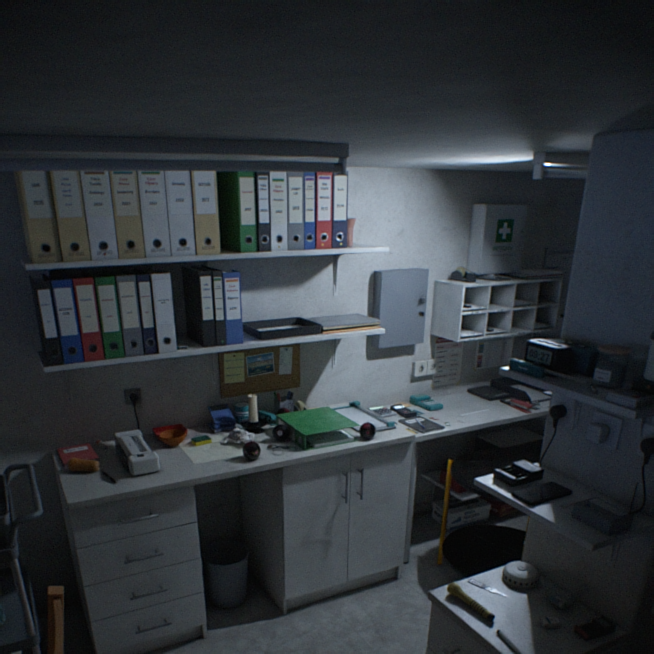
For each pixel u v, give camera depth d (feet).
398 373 11.348
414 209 10.195
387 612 9.907
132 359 8.011
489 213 10.460
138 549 8.164
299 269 9.692
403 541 10.379
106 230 7.344
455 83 2.691
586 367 4.773
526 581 5.761
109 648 8.555
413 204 10.151
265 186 7.984
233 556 10.362
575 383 4.638
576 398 4.436
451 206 10.492
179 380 9.507
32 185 6.832
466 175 10.390
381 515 9.918
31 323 8.253
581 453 5.286
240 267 9.254
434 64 2.312
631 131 4.311
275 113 3.620
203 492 10.458
